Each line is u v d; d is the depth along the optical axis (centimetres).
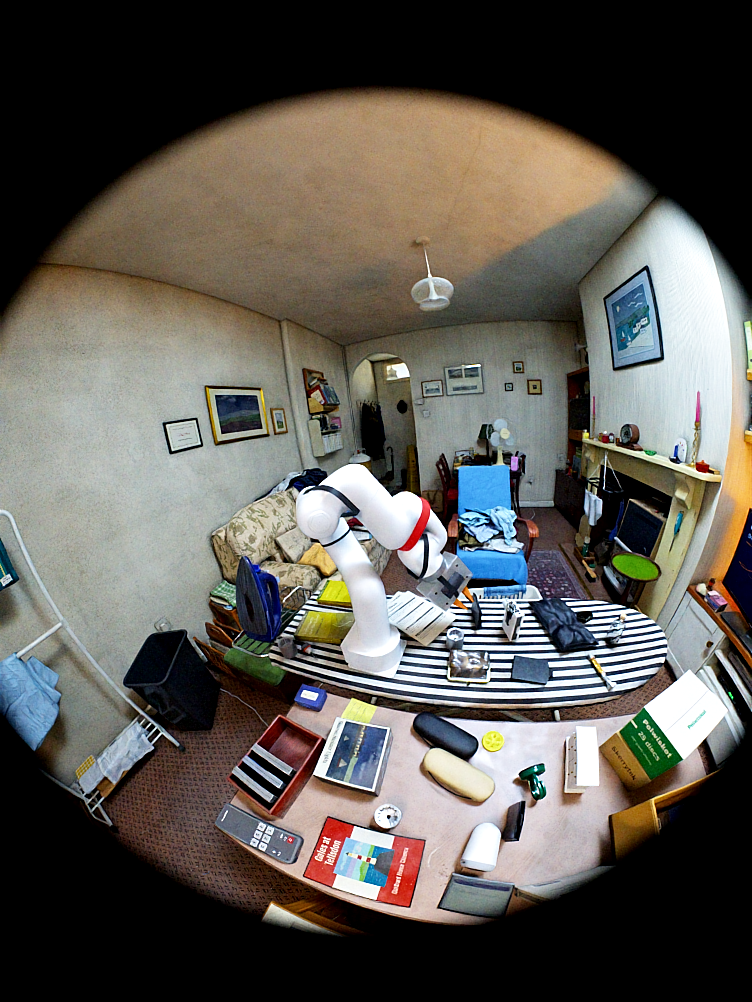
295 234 93.1
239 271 113.9
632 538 124.5
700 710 14.3
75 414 67.0
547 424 288.5
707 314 35.8
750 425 36.2
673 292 49.3
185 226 57.8
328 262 129.4
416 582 213.1
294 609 149.9
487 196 66.1
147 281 81.1
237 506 182.2
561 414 276.7
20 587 41.3
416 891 12.2
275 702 113.4
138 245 53.0
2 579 28.4
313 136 30.3
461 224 93.1
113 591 88.7
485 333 269.5
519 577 163.4
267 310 181.9
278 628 77.9
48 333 40.8
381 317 245.6
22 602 40.9
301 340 236.9
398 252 125.6
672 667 69.2
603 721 32.8
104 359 74.8
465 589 62.3
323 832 23.0
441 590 56.2
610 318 112.2
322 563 152.3
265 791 27.0
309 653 62.4
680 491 77.3
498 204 70.8
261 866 31.9
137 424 102.3
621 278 82.9
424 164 49.3
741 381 33.4
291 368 227.3
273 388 214.9
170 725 87.9
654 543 101.6
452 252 124.7
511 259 124.6
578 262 106.9
